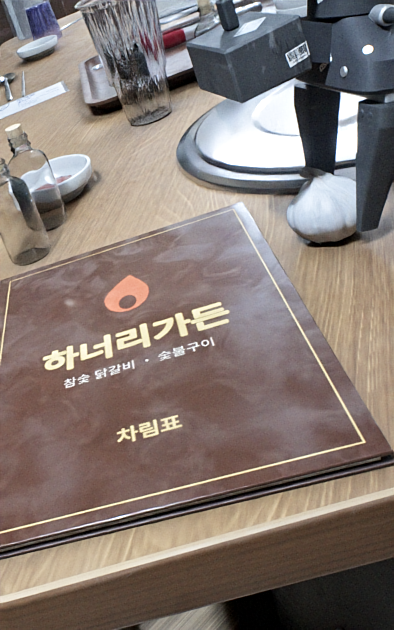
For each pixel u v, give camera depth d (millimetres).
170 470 344
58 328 498
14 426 420
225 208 560
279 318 415
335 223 455
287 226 519
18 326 522
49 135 958
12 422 424
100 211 672
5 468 391
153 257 535
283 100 707
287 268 473
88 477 361
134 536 330
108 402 407
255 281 457
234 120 707
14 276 597
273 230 522
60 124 984
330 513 303
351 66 405
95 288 527
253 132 661
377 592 734
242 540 309
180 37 1094
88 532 339
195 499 324
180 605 328
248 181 591
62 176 774
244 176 600
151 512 329
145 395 400
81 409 410
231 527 314
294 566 317
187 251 524
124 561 320
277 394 362
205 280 480
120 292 509
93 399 414
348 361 376
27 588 327
